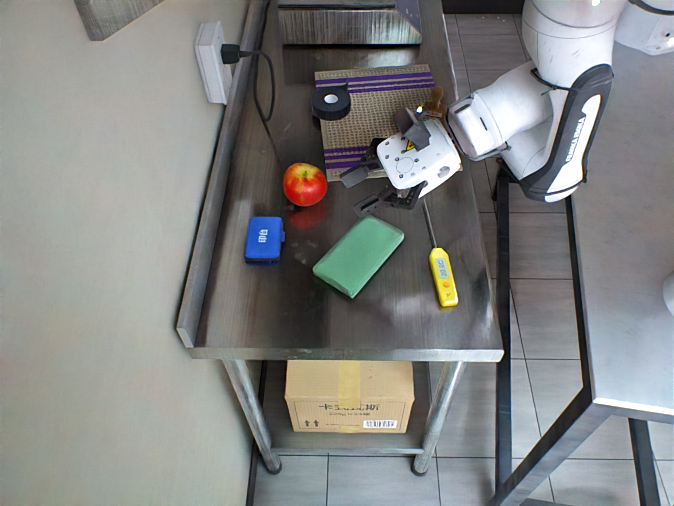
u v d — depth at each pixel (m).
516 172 0.849
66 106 0.510
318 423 1.301
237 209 1.018
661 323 0.852
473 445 1.539
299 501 1.455
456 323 0.866
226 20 1.146
